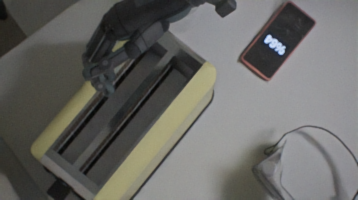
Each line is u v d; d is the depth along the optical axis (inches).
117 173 62.37
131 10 52.17
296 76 72.06
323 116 71.47
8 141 70.89
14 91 71.64
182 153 70.83
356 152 70.96
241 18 72.91
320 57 72.36
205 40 72.54
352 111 71.57
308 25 72.44
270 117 71.42
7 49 101.79
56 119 63.44
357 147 71.03
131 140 65.93
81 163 62.47
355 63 72.30
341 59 72.35
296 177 70.55
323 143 71.07
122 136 65.98
